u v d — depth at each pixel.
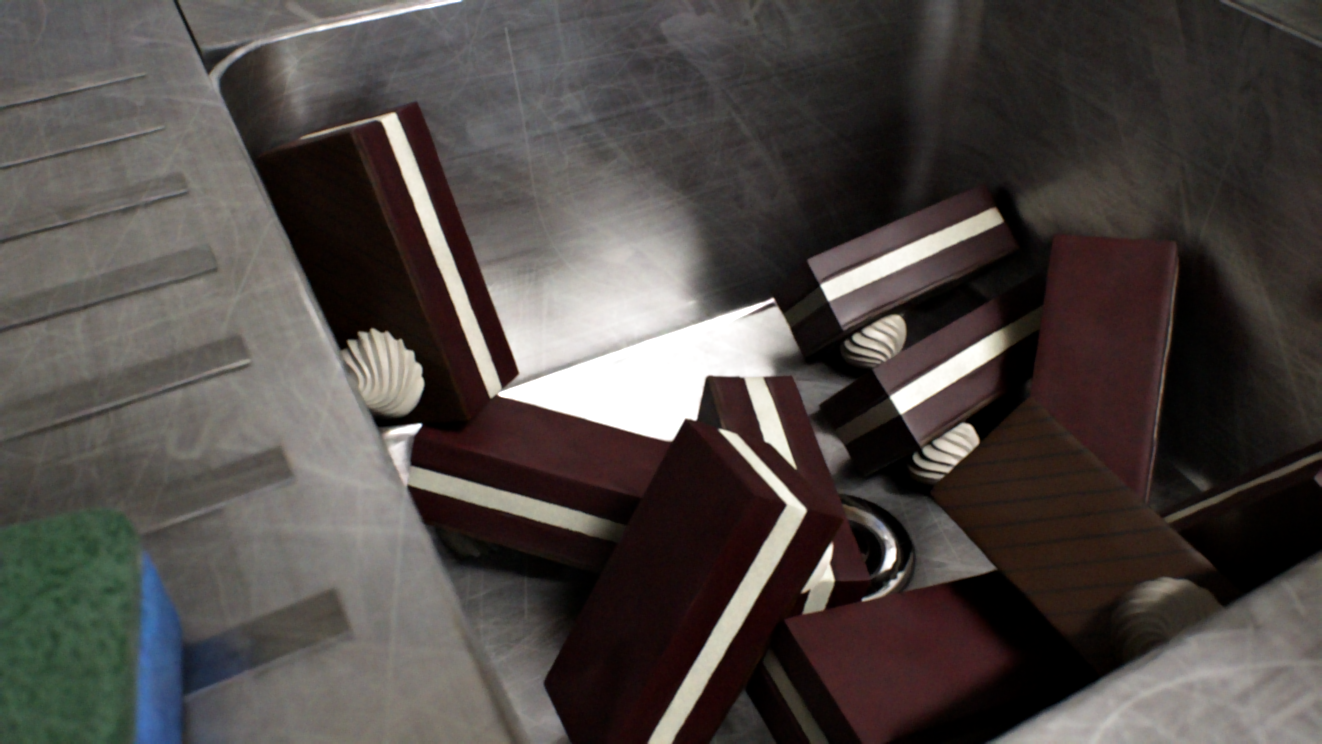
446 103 0.464
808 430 0.473
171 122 0.360
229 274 0.295
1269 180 0.445
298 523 0.228
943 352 0.498
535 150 0.498
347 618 0.208
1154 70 0.480
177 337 0.275
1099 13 0.498
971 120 0.591
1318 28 0.415
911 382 0.486
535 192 0.510
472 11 0.447
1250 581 0.377
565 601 0.468
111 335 0.275
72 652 0.166
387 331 0.425
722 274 0.597
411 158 0.413
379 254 0.408
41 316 0.280
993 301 0.519
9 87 0.382
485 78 0.467
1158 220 0.501
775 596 0.367
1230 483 0.408
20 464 0.241
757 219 0.587
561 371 0.577
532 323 0.552
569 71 0.484
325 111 0.441
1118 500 0.370
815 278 0.544
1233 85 0.447
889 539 0.491
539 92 0.483
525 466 0.435
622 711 0.366
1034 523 0.381
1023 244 0.585
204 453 0.244
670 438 0.542
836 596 0.415
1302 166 0.430
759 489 0.349
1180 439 0.525
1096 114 0.516
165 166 0.339
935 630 0.385
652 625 0.367
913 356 0.491
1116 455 0.458
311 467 0.240
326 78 0.434
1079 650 0.361
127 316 0.281
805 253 0.619
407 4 0.435
